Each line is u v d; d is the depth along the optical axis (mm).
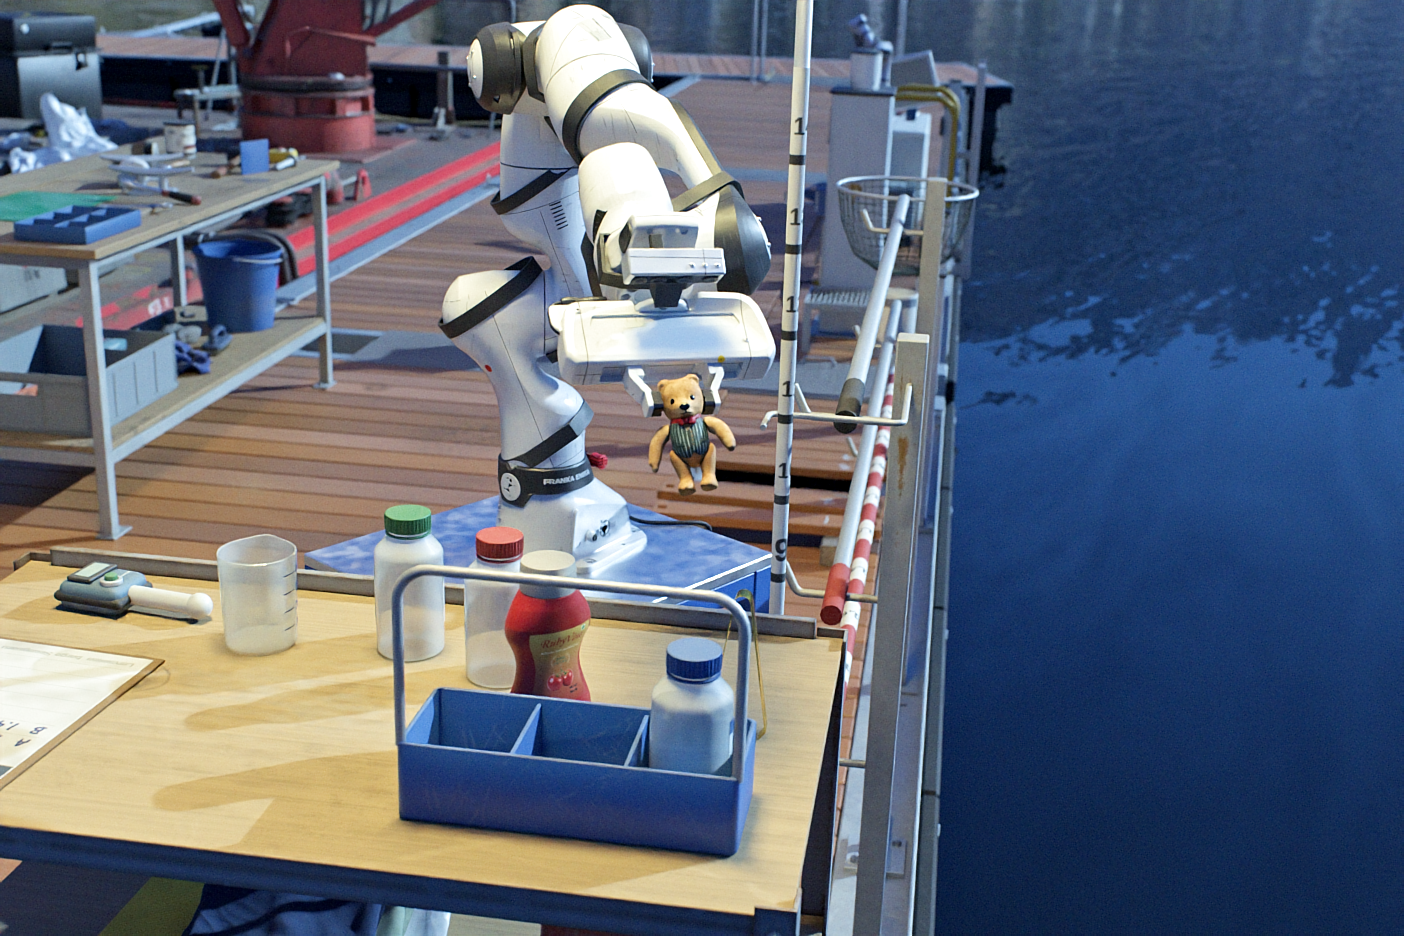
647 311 1513
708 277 1481
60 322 6664
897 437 2115
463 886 1348
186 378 5045
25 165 9684
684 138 1722
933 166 11959
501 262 8127
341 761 1524
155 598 1807
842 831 3156
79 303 6982
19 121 11430
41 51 11694
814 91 16907
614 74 1752
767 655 1778
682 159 1717
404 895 1360
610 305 1506
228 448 5219
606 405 5833
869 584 4346
